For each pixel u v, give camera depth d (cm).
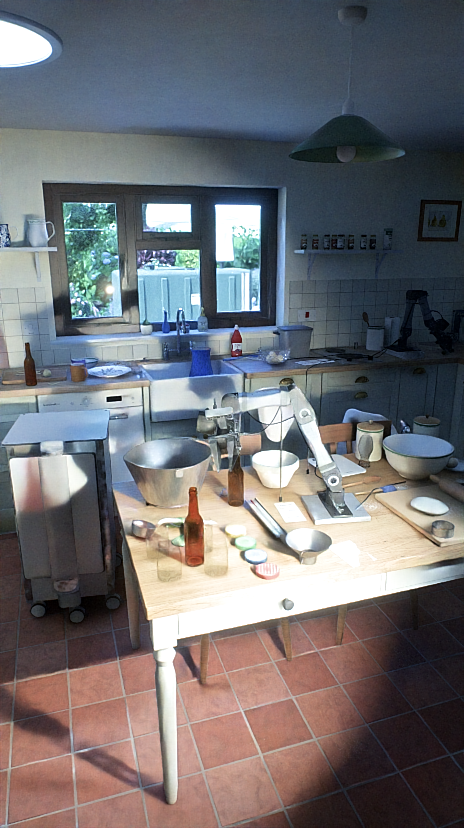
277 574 161.5
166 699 161.4
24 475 232.5
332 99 264.3
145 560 170.6
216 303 412.0
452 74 223.8
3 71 218.1
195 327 409.6
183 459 219.5
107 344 378.8
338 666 233.0
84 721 206.1
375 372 381.6
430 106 277.1
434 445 238.2
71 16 165.5
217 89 246.8
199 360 367.3
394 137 359.9
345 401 381.6
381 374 384.4
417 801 175.6
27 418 270.8
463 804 174.3
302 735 200.1
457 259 444.0
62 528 240.4
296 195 390.0
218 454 183.7
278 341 415.6
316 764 188.7
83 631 254.5
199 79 231.5
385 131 340.5
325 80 233.1
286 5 158.6
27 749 194.3
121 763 189.3
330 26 174.3
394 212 416.2
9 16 162.7
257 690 220.5
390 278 430.4
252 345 410.2
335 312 423.3
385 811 172.5
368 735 199.8
